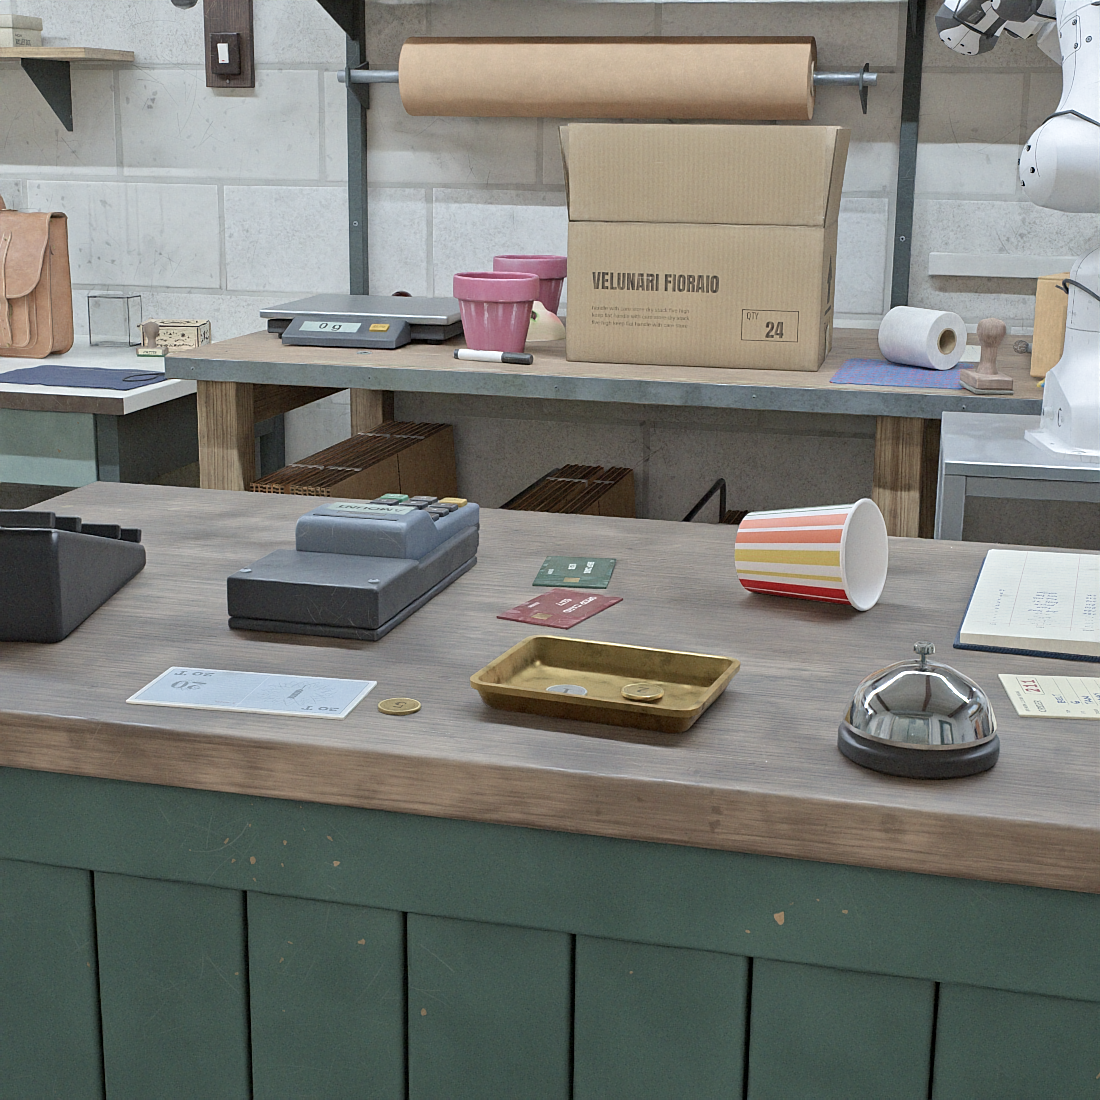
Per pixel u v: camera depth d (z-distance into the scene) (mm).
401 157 3433
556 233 3387
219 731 953
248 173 3524
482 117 3373
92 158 3606
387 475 3088
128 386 2972
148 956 1024
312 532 1207
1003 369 2731
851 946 898
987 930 876
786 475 3378
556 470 3323
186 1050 1032
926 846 858
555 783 903
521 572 1299
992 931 876
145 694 1007
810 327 2661
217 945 1009
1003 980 880
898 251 3191
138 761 966
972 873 855
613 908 928
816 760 920
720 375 2629
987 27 2532
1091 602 1184
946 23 2596
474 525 1348
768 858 898
